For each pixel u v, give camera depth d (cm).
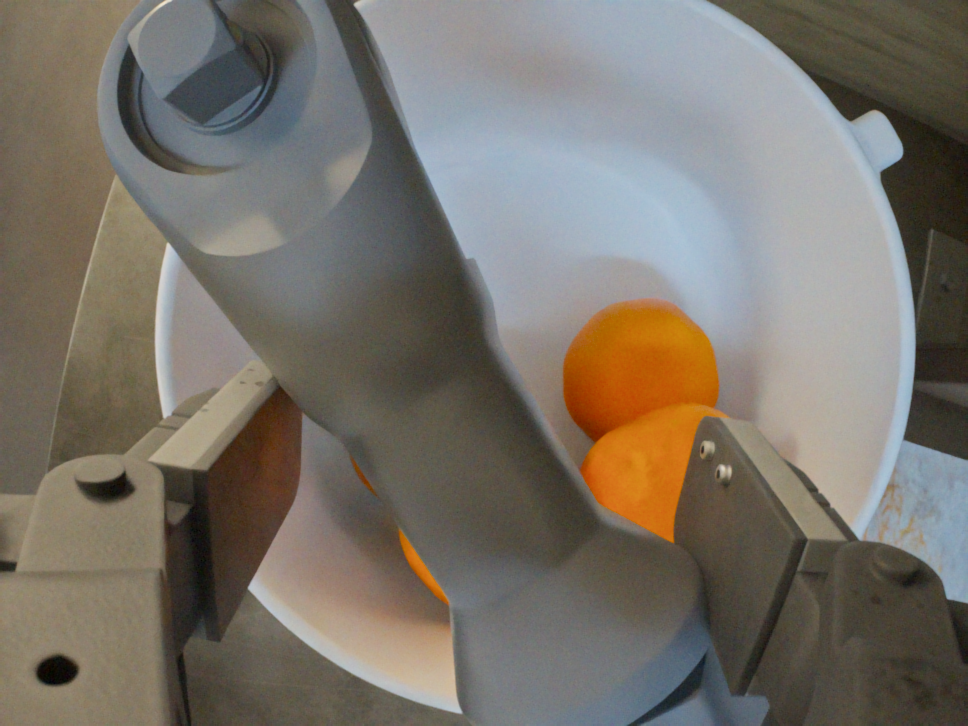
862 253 17.9
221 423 7.5
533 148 28.5
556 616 8.0
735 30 16.3
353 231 7.5
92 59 116.1
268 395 8.5
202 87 6.9
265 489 8.7
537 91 24.8
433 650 19.1
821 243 20.1
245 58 6.9
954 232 31.5
